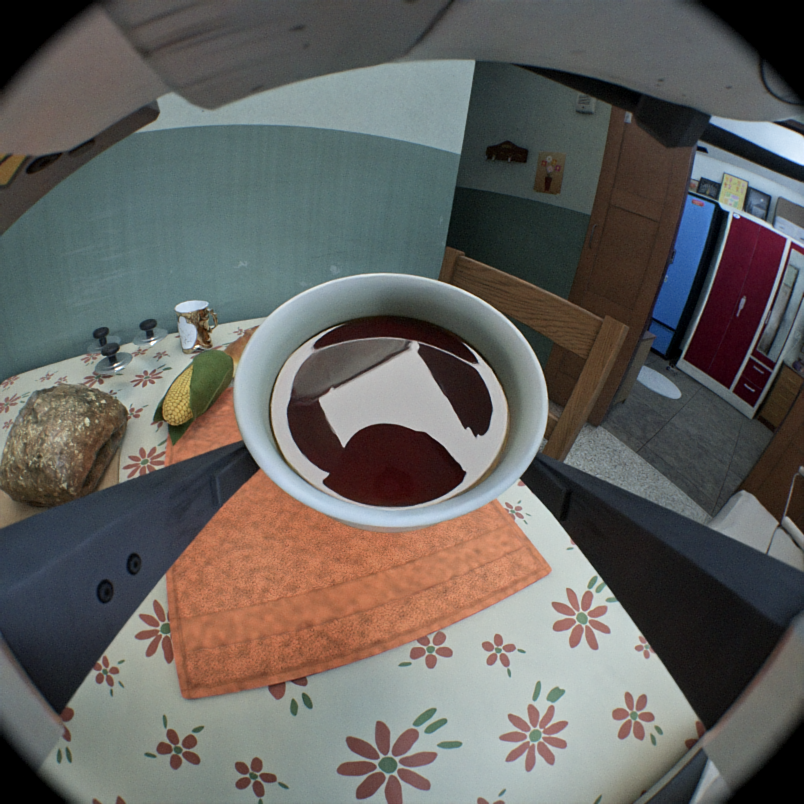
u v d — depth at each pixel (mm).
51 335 440
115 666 156
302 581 254
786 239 1645
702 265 2611
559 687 196
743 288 2262
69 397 265
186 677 169
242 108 425
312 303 112
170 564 51
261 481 333
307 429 100
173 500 54
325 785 131
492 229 2268
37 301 391
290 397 105
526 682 202
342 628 227
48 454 219
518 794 127
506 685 200
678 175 1064
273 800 114
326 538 292
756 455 1935
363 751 155
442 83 557
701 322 2802
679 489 1523
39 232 334
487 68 1721
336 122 526
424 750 159
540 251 1999
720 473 1680
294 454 95
